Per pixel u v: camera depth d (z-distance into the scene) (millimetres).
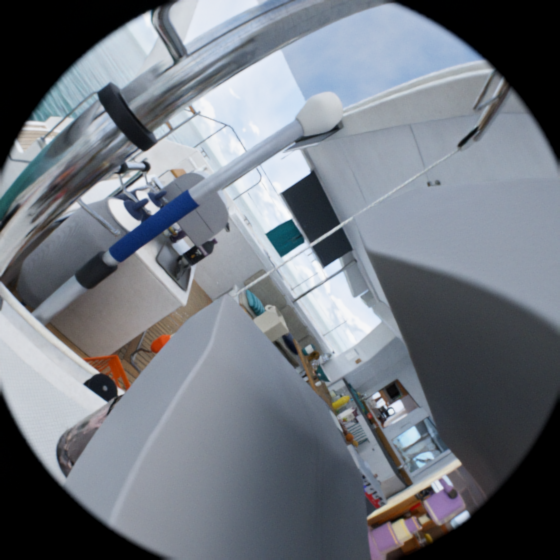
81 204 442
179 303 1291
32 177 204
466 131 1004
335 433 78
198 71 209
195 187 340
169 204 340
